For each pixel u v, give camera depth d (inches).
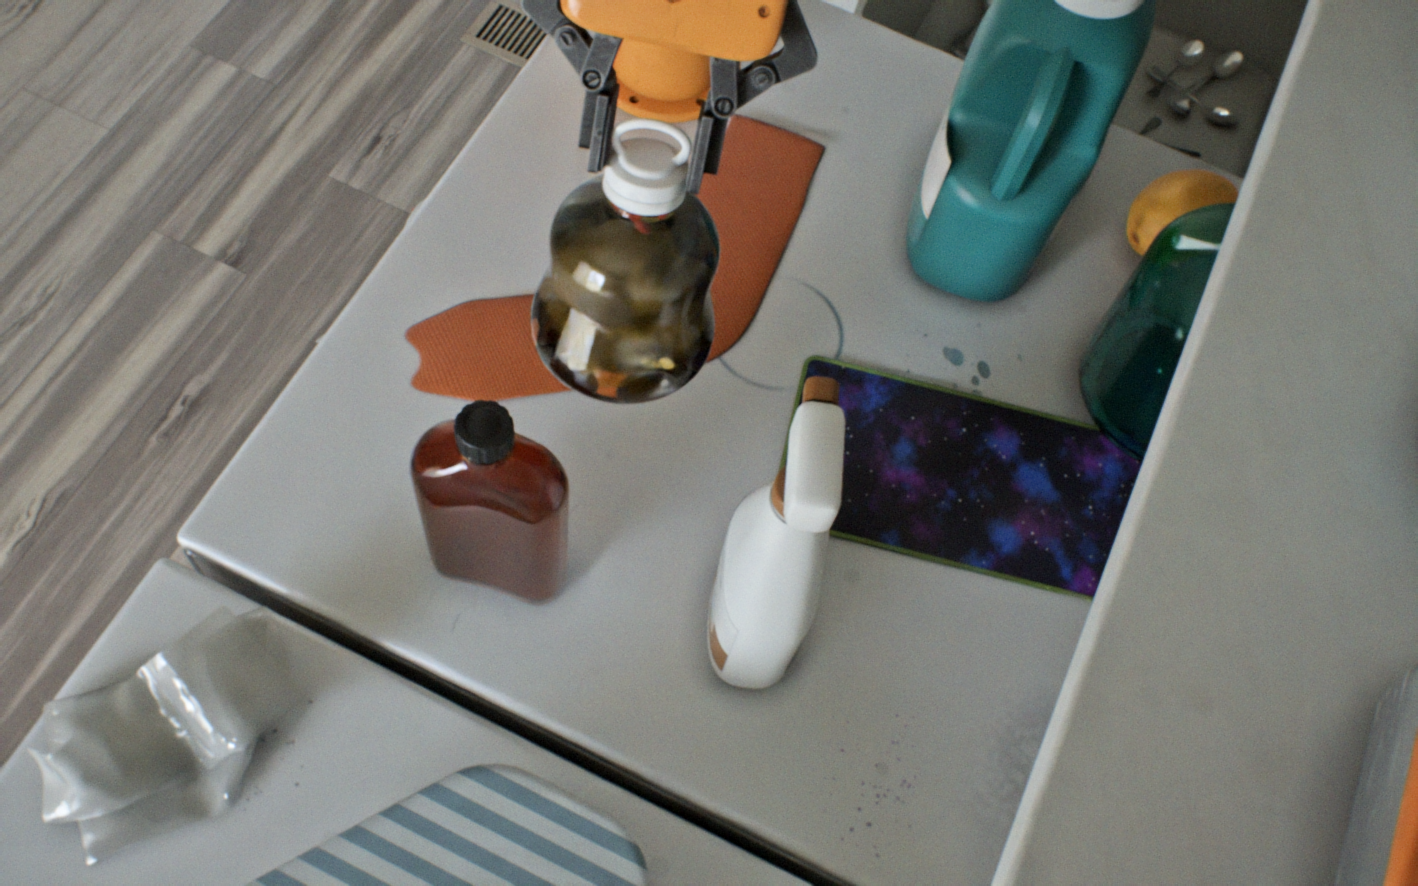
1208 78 68.86
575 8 23.44
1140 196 41.10
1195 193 40.15
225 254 83.72
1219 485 19.56
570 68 43.57
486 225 40.48
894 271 41.19
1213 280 21.67
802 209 41.83
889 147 43.38
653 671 34.72
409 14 94.02
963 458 38.33
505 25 94.24
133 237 83.62
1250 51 69.49
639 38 23.65
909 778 34.11
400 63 91.96
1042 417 39.21
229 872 31.51
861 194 42.41
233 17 92.35
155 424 78.06
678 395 38.48
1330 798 17.59
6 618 72.11
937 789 34.05
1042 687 35.56
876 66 44.91
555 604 35.28
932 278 40.34
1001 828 33.76
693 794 33.43
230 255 83.72
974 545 37.12
